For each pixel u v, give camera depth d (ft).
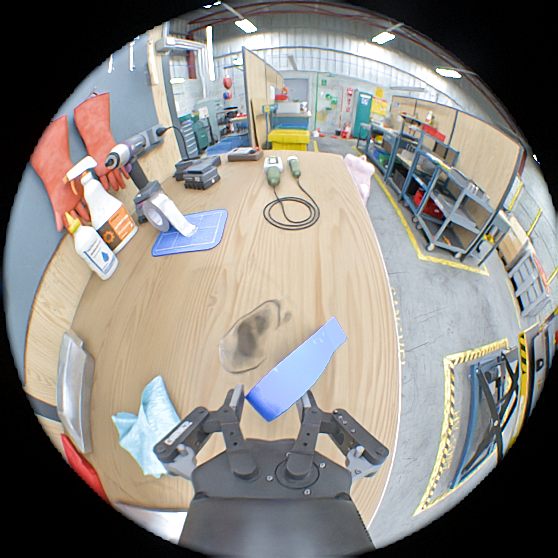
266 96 5.264
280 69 8.730
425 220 5.220
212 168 1.452
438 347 3.208
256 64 2.987
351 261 0.976
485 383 1.802
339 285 0.891
